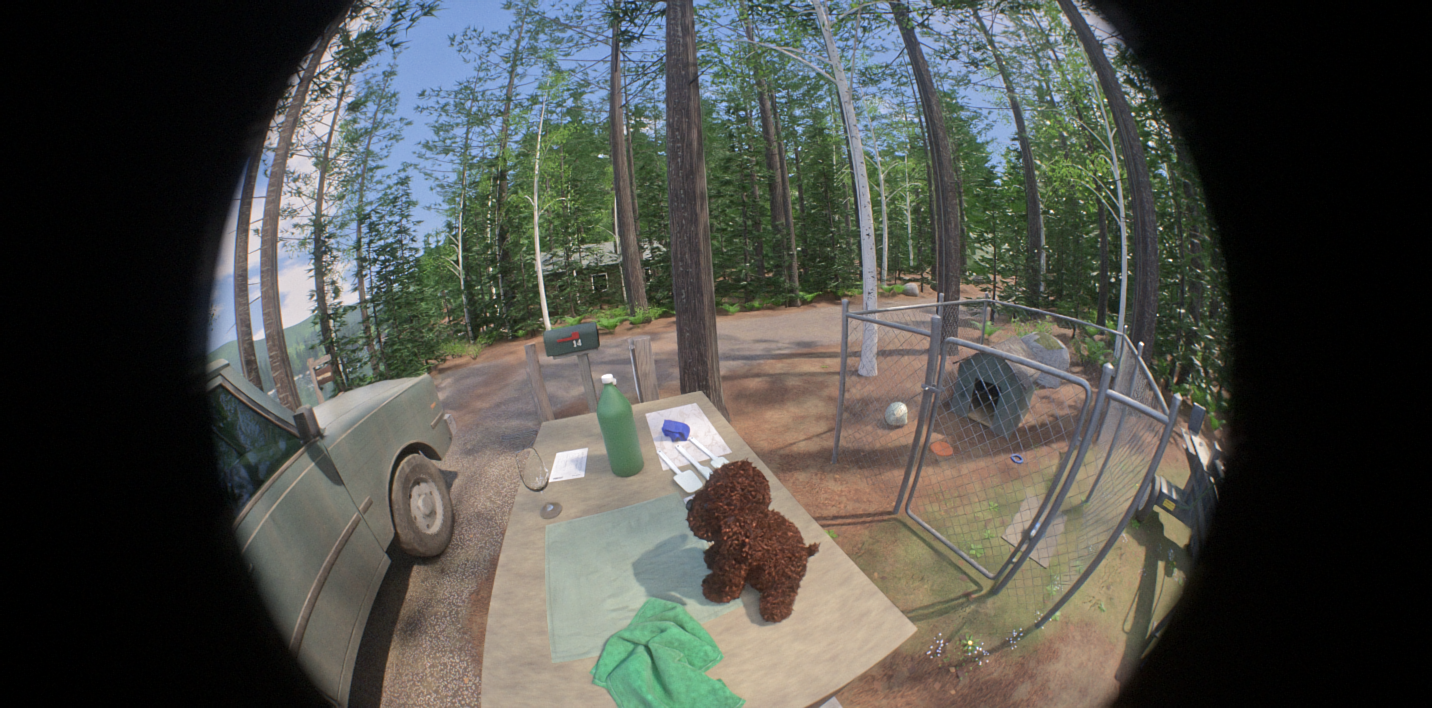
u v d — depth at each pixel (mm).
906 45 2803
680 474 827
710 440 1020
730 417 3342
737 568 416
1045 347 2833
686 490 761
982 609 806
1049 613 457
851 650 315
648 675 284
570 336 2357
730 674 309
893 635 317
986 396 2896
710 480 431
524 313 10577
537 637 334
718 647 355
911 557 1328
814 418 3139
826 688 259
